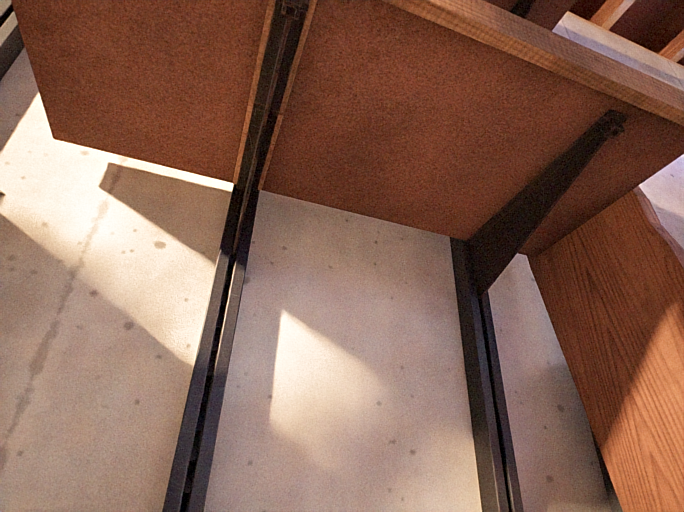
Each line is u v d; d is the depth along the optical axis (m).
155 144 0.594
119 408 0.503
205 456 0.473
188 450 0.470
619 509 0.652
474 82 0.502
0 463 0.442
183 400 0.532
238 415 0.547
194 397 0.498
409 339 0.696
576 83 0.501
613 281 0.668
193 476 0.462
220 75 0.499
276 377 0.588
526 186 0.654
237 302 0.574
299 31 0.445
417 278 0.764
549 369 0.773
